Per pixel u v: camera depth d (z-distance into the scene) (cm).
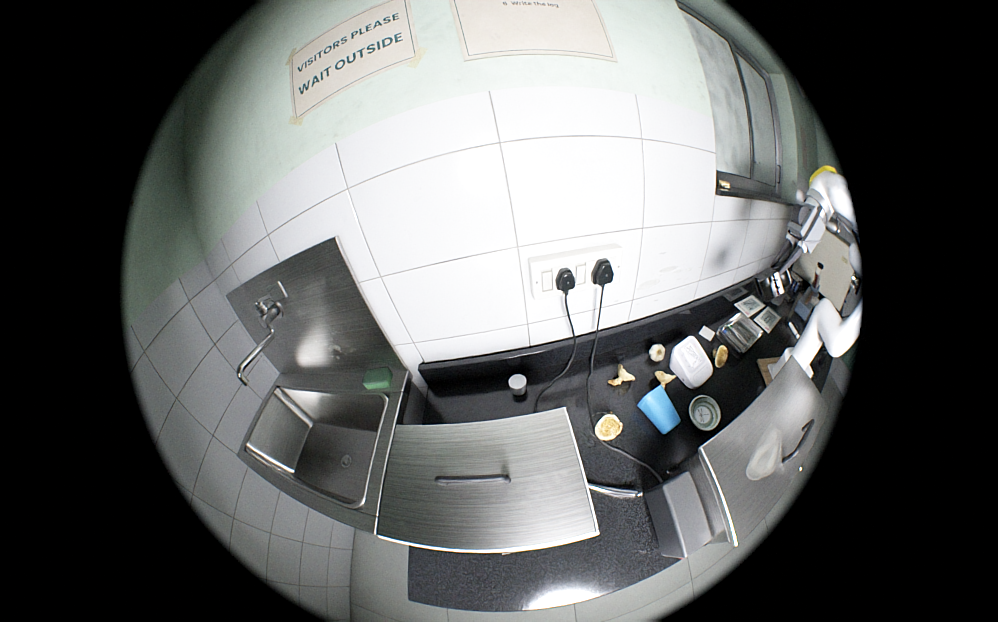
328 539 36.4
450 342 53.6
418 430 26.9
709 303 49.1
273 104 18.9
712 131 25.4
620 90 25.1
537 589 10.5
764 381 23.1
